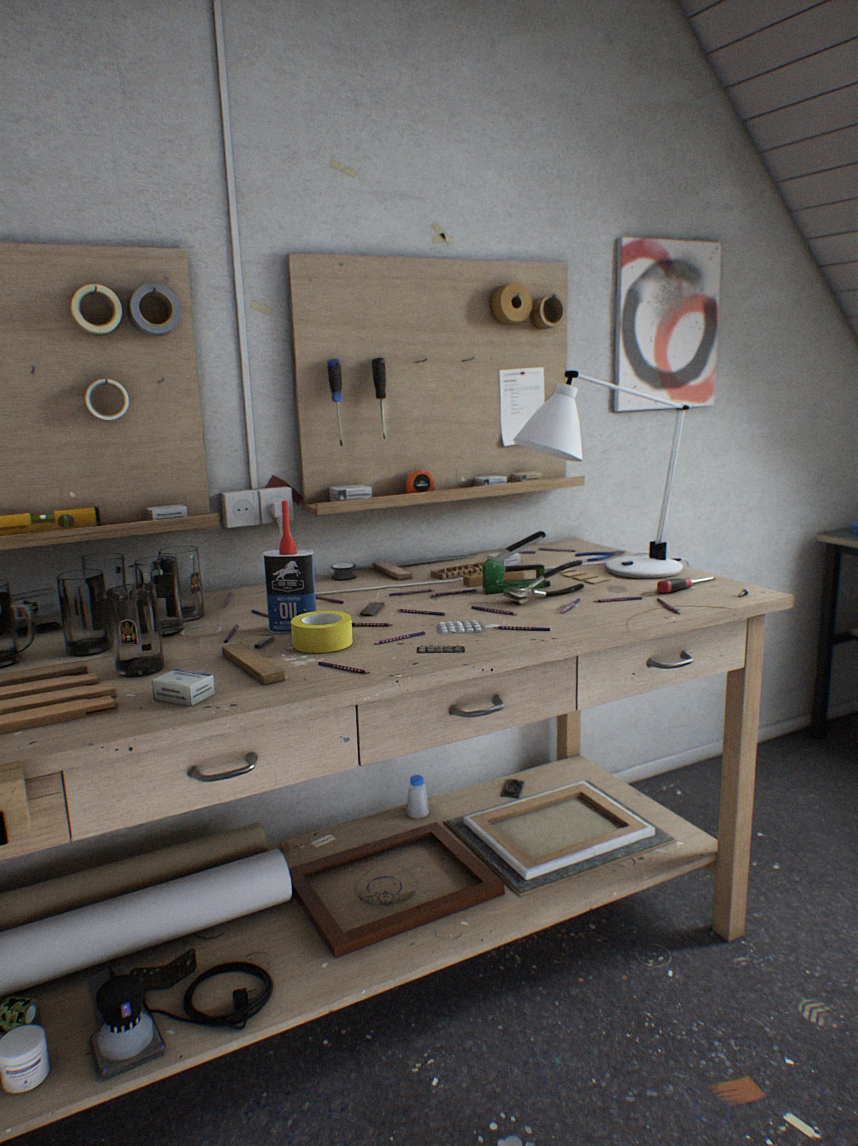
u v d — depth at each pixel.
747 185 2.665
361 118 2.057
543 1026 1.871
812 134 2.478
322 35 1.977
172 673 1.431
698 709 3.031
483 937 1.832
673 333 2.615
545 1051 1.803
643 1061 1.770
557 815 2.299
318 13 1.963
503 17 2.177
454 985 2.002
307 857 2.151
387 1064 1.781
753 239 2.721
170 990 1.701
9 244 1.739
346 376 2.135
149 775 1.338
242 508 2.066
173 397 1.949
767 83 2.438
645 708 2.905
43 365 1.811
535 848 2.146
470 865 2.050
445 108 2.152
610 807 2.297
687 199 2.566
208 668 1.553
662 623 1.743
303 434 2.112
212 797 1.395
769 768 3.012
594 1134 1.606
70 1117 1.675
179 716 1.340
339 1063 1.787
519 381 2.375
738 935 2.134
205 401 2.014
